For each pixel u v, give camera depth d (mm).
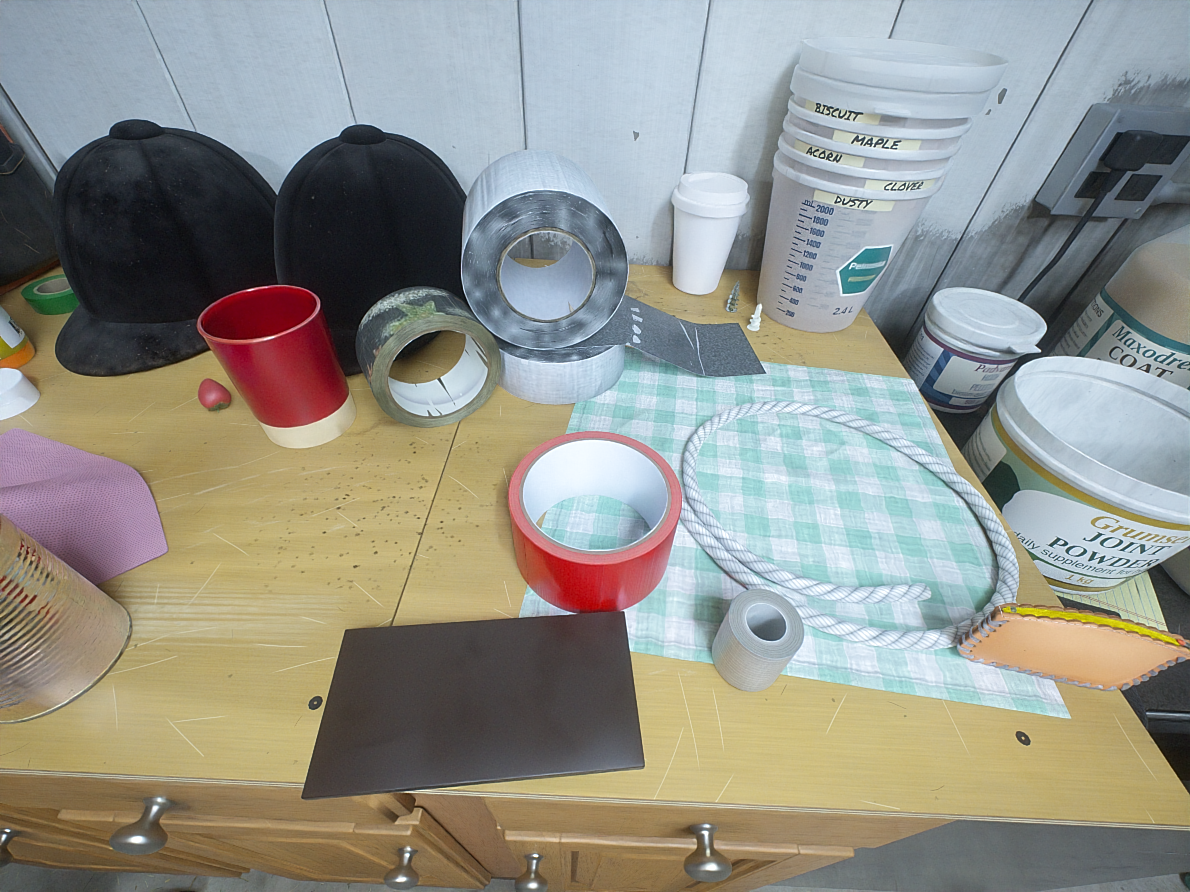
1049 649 283
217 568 351
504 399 492
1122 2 506
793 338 590
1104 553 410
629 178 636
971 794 273
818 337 594
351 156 468
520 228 387
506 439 453
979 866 643
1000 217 655
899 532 395
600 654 306
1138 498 369
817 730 293
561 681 295
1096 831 462
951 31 527
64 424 444
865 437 472
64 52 564
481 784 268
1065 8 511
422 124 602
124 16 540
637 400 497
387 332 386
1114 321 574
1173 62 538
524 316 440
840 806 267
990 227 664
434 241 507
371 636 309
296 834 440
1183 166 607
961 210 650
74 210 454
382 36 545
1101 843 504
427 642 308
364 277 481
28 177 581
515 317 439
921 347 634
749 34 534
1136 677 296
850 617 342
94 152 460
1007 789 276
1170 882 953
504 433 458
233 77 575
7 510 334
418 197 490
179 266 488
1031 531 434
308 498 397
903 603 351
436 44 548
